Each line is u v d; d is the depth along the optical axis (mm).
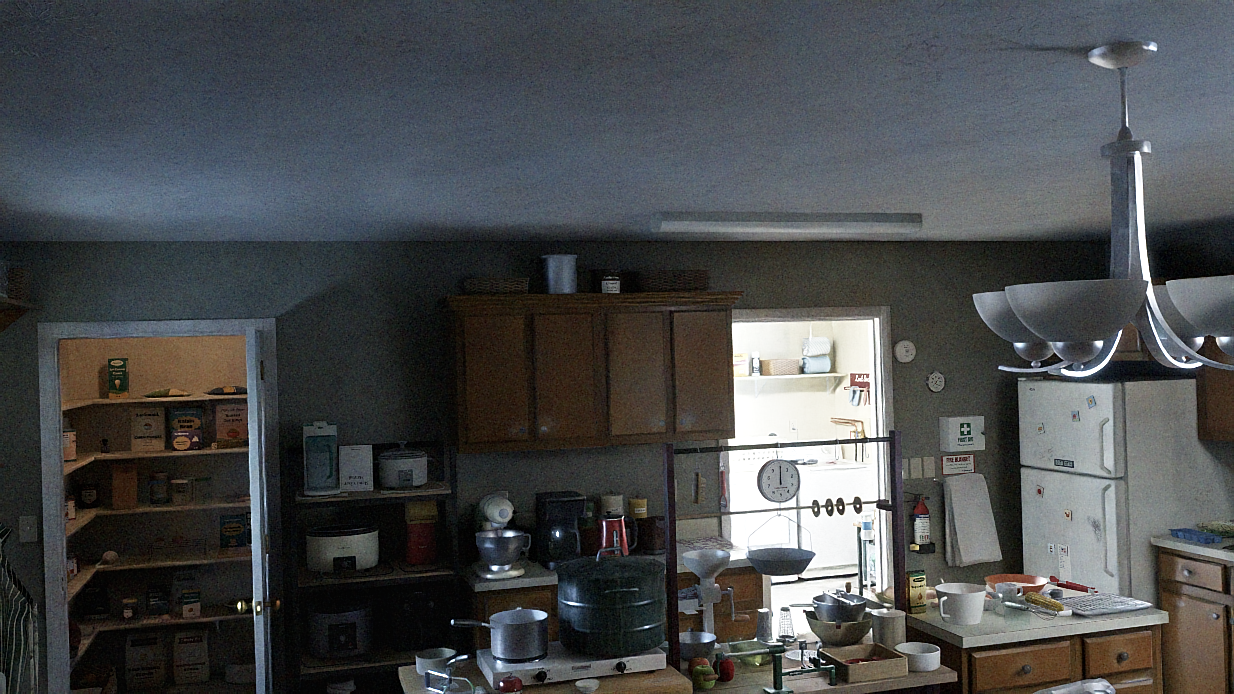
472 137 2898
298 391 5252
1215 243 5827
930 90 2520
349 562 4981
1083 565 5685
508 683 3331
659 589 3595
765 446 3847
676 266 5815
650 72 2279
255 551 4348
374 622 5341
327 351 5293
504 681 3340
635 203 4288
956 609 3855
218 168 3240
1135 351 5562
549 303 5273
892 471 4004
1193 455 5588
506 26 1929
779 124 2852
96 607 6527
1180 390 5569
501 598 4882
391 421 5377
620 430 5375
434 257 5447
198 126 2661
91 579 6621
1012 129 3017
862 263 6135
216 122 2623
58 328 4943
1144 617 3920
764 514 8739
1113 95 2631
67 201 3788
